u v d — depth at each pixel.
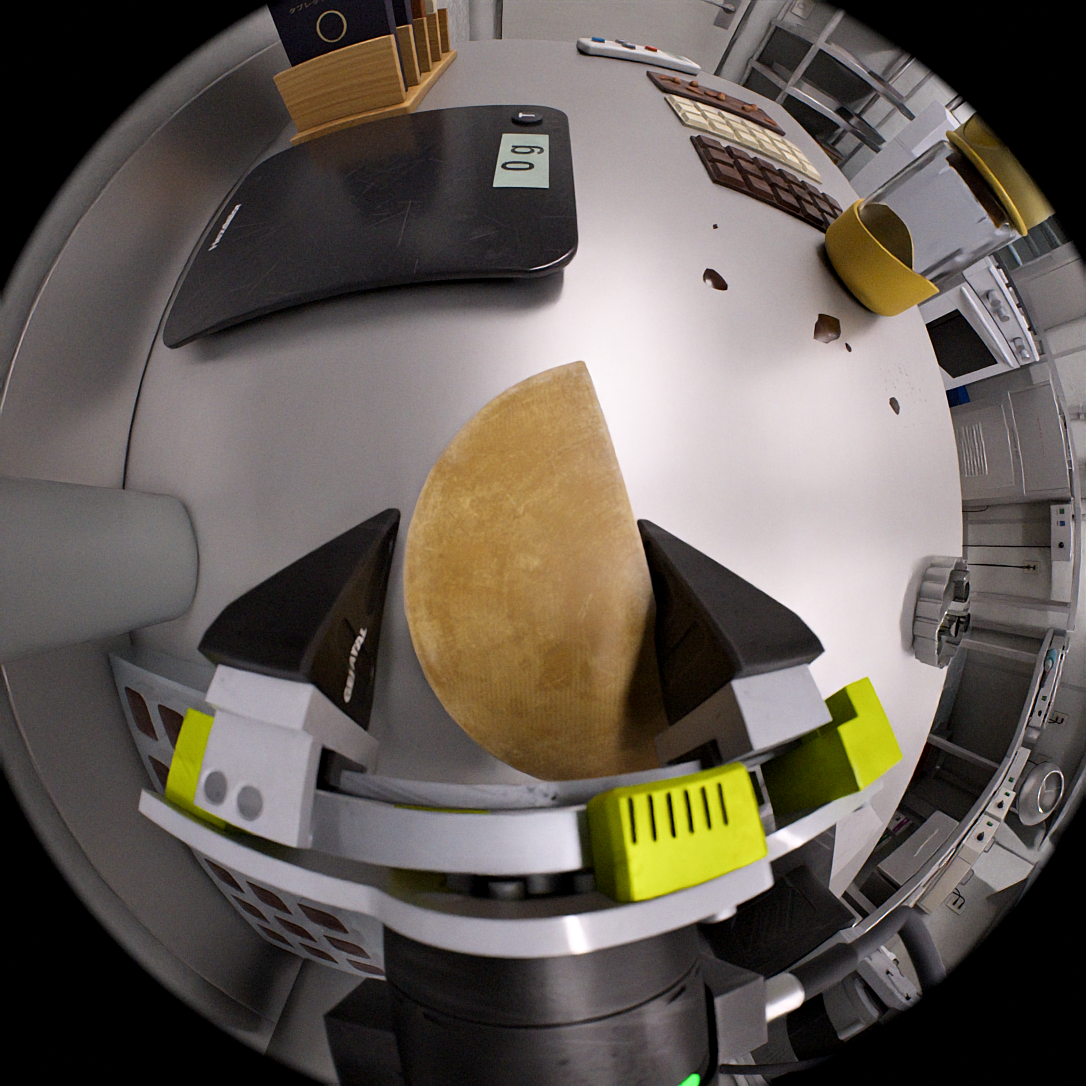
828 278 0.131
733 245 0.125
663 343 0.120
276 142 0.097
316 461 0.108
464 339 0.113
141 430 0.096
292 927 0.075
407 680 0.110
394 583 0.110
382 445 0.110
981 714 0.747
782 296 0.127
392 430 0.111
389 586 0.110
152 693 0.081
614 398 0.117
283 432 0.106
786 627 0.060
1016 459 0.522
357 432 0.109
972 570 1.050
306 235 0.089
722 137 0.128
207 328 0.085
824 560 0.126
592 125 0.120
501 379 0.114
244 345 0.104
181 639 0.099
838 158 0.491
